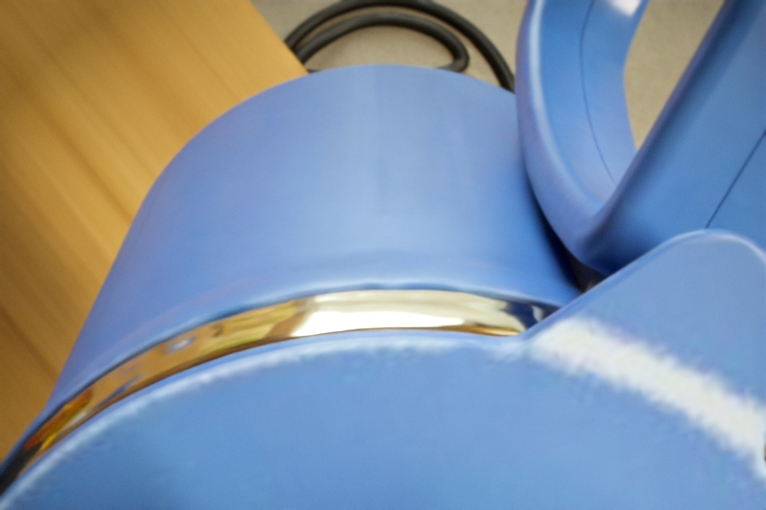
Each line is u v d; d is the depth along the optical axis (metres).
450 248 0.128
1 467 0.123
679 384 0.109
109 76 0.369
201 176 0.167
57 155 0.369
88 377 0.119
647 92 1.239
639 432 0.110
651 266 0.105
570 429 0.110
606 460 0.111
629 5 0.178
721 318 0.107
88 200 0.368
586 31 0.175
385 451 0.110
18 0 0.371
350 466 0.110
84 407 0.114
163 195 0.175
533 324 0.112
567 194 0.127
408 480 0.111
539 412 0.109
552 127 0.146
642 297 0.106
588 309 0.106
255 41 0.367
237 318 0.114
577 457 0.111
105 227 0.368
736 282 0.106
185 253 0.141
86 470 0.110
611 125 0.159
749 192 0.112
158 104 0.368
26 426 0.368
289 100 0.180
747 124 0.109
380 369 0.107
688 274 0.105
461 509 0.112
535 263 0.130
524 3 1.248
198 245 0.141
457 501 0.112
